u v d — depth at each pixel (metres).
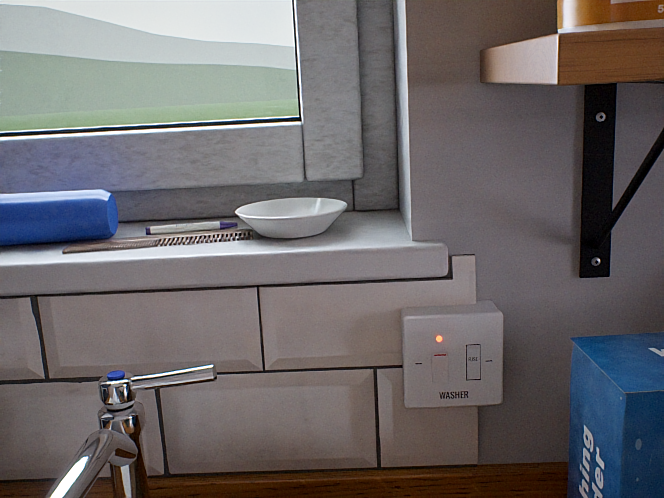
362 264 0.627
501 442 0.685
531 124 0.615
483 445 0.686
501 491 0.676
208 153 0.761
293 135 0.754
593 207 0.625
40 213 0.690
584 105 0.607
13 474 0.698
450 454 0.678
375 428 0.677
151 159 0.764
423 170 0.627
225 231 0.707
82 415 0.679
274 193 0.792
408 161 0.637
